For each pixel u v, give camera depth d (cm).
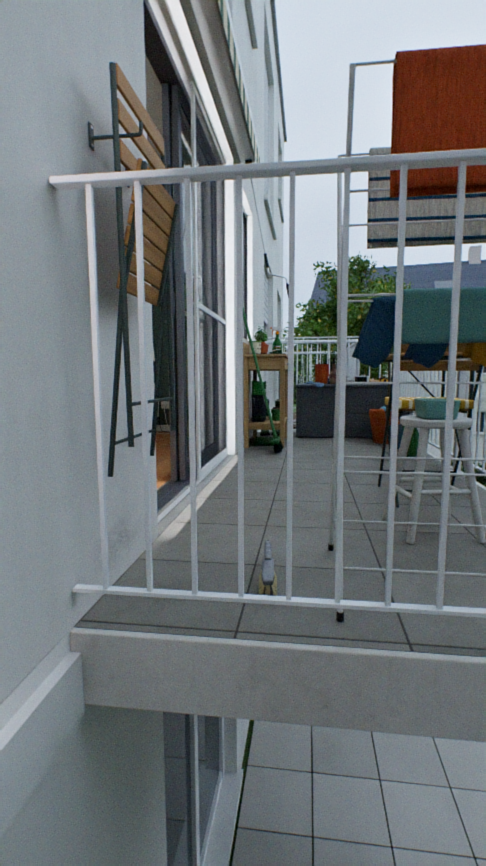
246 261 458.1
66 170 106.8
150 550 108.1
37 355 96.3
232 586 134.2
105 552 109.6
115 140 109.9
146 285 135.2
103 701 111.9
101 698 111.9
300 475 285.8
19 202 89.7
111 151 130.7
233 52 234.8
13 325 88.4
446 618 116.1
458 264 91.5
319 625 113.0
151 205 125.7
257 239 499.5
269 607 121.9
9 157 86.5
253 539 173.1
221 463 326.5
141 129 115.9
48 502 101.2
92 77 118.8
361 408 451.4
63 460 107.2
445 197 138.7
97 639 110.1
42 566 99.2
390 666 101.2
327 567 147.4
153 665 108.9
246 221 453.3
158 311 506.7
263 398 400.2
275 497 233.6
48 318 100.2
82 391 115.8
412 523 152.8
